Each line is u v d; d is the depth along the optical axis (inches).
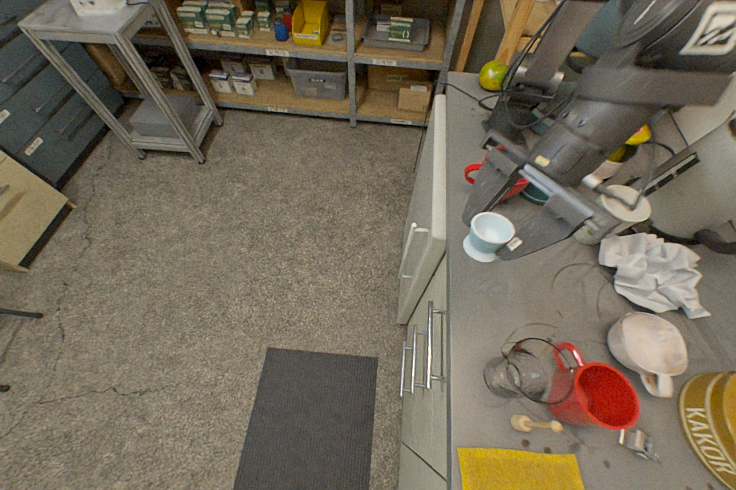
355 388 50.14
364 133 80.67
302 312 56.48
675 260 20.65
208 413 48.17
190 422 47.52
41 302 56.54
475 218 12.94
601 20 21.42
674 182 21.33
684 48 8.26
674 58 8.54
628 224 20.35
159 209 67.40
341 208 68.41
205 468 44.69
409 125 82.55
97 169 72.83
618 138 9.62
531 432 17.54
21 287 57.91
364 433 47.10
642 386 18.86
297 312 56.47
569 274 22.56
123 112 83.09
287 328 54.98
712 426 16.15
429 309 24.31
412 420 35.76
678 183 21.10
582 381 18.52
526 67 23.43
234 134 79.60
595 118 9.53
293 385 50.20
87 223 65.26
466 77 34.56
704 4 7.63
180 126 64.41
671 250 21.16
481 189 13.04
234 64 81.01
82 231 64.25
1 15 54.53
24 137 60.03
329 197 69.89
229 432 46.96
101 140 77.65
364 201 69.50
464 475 16.34
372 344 53.86
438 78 68.31
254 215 67.05
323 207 68.46
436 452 23.19
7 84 56.49
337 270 60.84
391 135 80.48
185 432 46.86
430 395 27.64
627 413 15.41
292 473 44.43
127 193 69.43
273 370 51.28
